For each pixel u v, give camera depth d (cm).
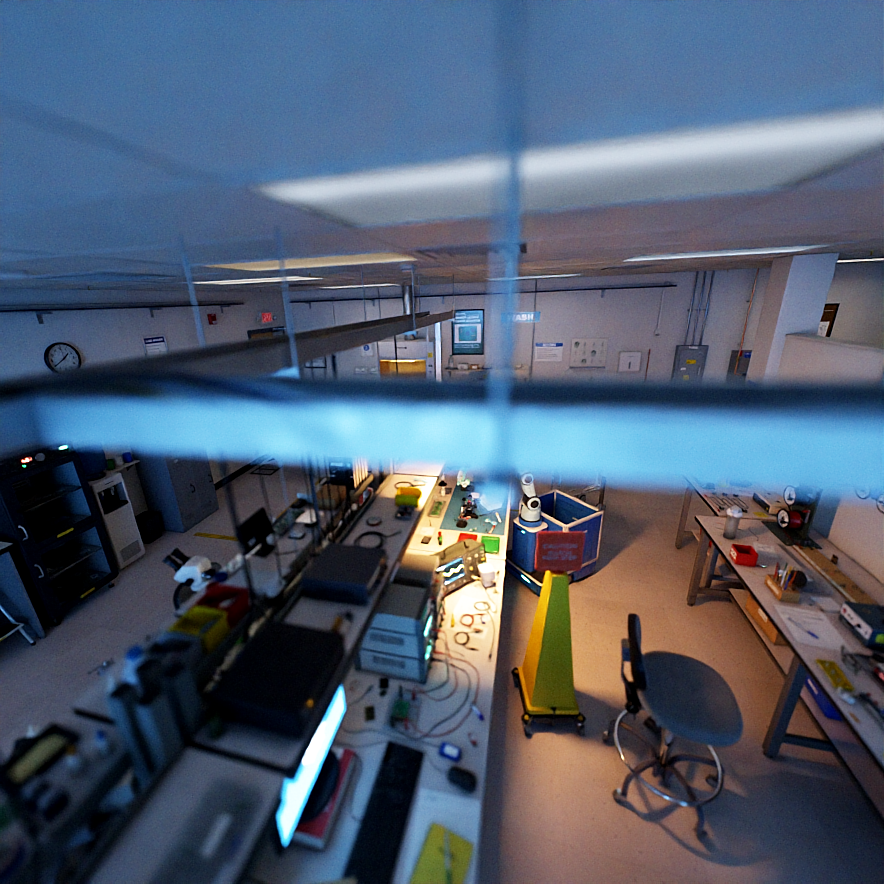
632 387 59.5
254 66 40.3
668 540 430.5
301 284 469.5
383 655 191.8
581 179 83.9
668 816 205.1
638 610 337.9
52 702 278.6
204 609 146.7
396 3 32.5
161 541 467.1
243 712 111.8
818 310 332.4
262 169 70.7
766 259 372.9
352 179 77.5
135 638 330.2
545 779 222.8
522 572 363.5
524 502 349.2
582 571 370.1
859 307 534.0
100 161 63.9
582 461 44.9
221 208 97.4
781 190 99.3
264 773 102.5
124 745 106.3
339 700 157.0
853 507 265.9
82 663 308.7
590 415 43.1
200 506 504.1
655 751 219.4
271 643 129.5
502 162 35.4
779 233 188.0
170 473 458.8
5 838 89.4
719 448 40.9
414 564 218.4
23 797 78.2
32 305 362.8
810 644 202.8
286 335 180.3
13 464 306.8
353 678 194.9
